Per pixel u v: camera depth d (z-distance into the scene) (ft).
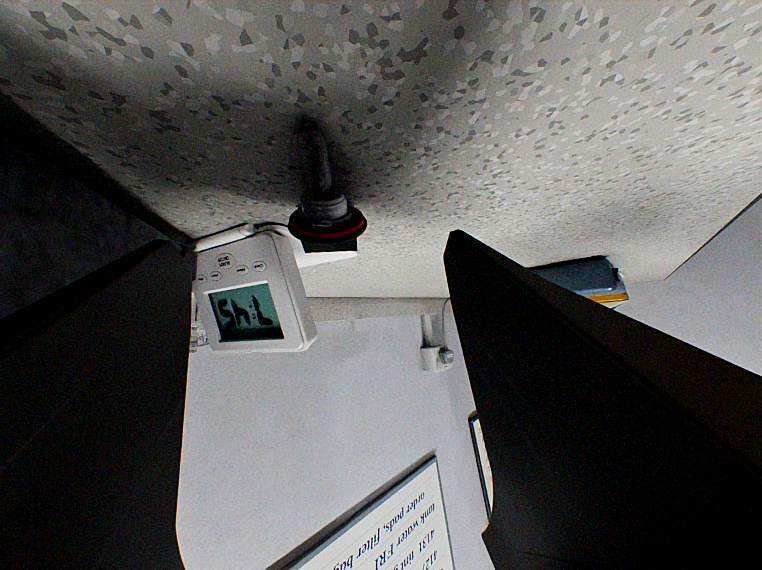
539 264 1.166
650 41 0.192
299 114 0.233
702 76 0.226
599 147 0.318
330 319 1.850
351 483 1.673
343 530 1.522
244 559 1.216
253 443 1.372
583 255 1.031
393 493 1.824
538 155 0.325
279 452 1.443
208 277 0.531
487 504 2.500
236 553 1.203
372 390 2.000
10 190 0.192
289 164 0.304
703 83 0.234
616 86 0.230
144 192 0.339
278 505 1.369
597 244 0.854
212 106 0.218
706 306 2.661
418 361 2.464
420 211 0.470
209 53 0.176
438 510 2.056
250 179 0.328
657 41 0.192
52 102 0.203
